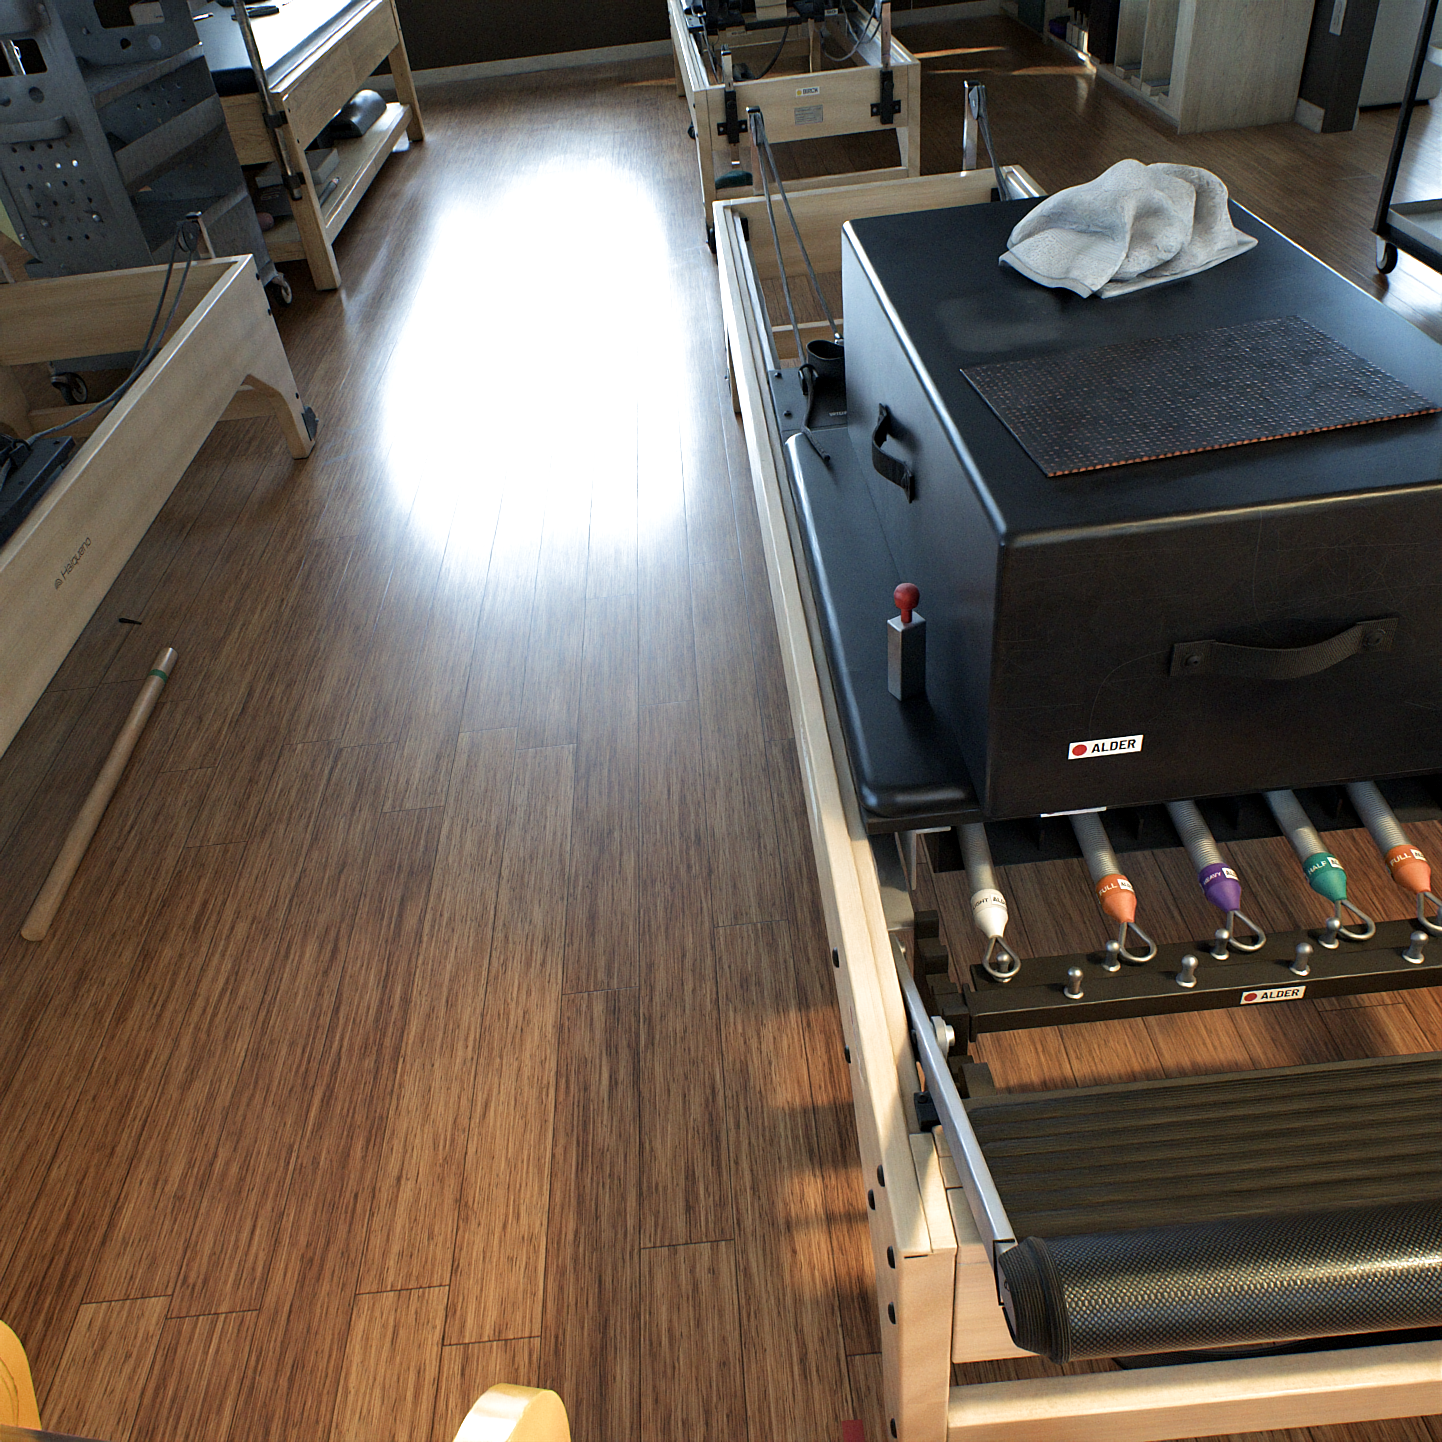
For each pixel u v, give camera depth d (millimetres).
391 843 1785
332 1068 1477
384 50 4867
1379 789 1125
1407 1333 1031
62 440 1870
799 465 1500
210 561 2526
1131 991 956
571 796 1827
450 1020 1517
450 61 6398
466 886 1699
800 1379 1141
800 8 4289
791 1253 1237
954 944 1530
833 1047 1427
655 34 6367
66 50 2708
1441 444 846
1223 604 852
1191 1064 1361
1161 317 1064
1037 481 862
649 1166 1330
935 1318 818
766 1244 1247
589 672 2075
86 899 1758
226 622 2327
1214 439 875
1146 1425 960
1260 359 972
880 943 963
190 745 2027
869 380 1303
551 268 3815
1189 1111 783
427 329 3493
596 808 1800
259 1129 1419
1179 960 993
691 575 2289
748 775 1823
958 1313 816
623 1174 1326
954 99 5016
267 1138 1408
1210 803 1133
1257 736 932
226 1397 1181
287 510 2675
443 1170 1352
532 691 2048
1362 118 4202
